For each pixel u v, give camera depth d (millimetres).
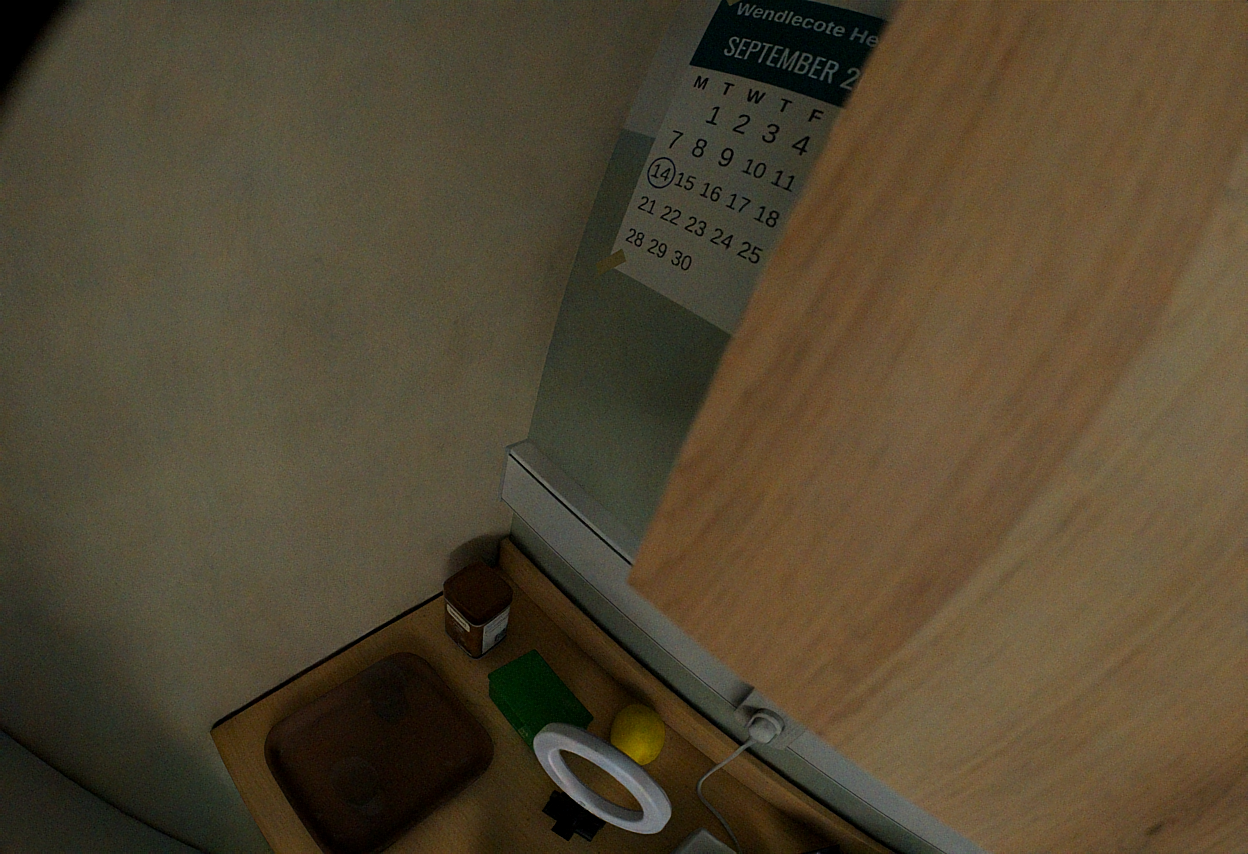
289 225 250
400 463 523
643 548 215
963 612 150
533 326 579
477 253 438
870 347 139
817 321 144
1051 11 68
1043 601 134
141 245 144
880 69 103
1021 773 154
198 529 300
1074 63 73
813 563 174
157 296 177
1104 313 99
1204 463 93
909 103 104
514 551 790
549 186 449
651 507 627
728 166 422
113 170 94
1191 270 80
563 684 649
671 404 558
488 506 730
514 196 424
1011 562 136
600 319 569
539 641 752
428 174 329
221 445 294
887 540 157
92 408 156
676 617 220
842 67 328
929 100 101
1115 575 118
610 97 415
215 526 320
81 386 141
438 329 460
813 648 187
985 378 124
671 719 717
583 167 465
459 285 446
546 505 674
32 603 123
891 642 168
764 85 369
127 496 212
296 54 157
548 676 648
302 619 489
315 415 381
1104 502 115
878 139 113
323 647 548
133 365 181
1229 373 82
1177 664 110
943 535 146
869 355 140
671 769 671
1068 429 115
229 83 131
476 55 273
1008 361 119
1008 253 108
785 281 145
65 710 157
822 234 133
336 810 409
